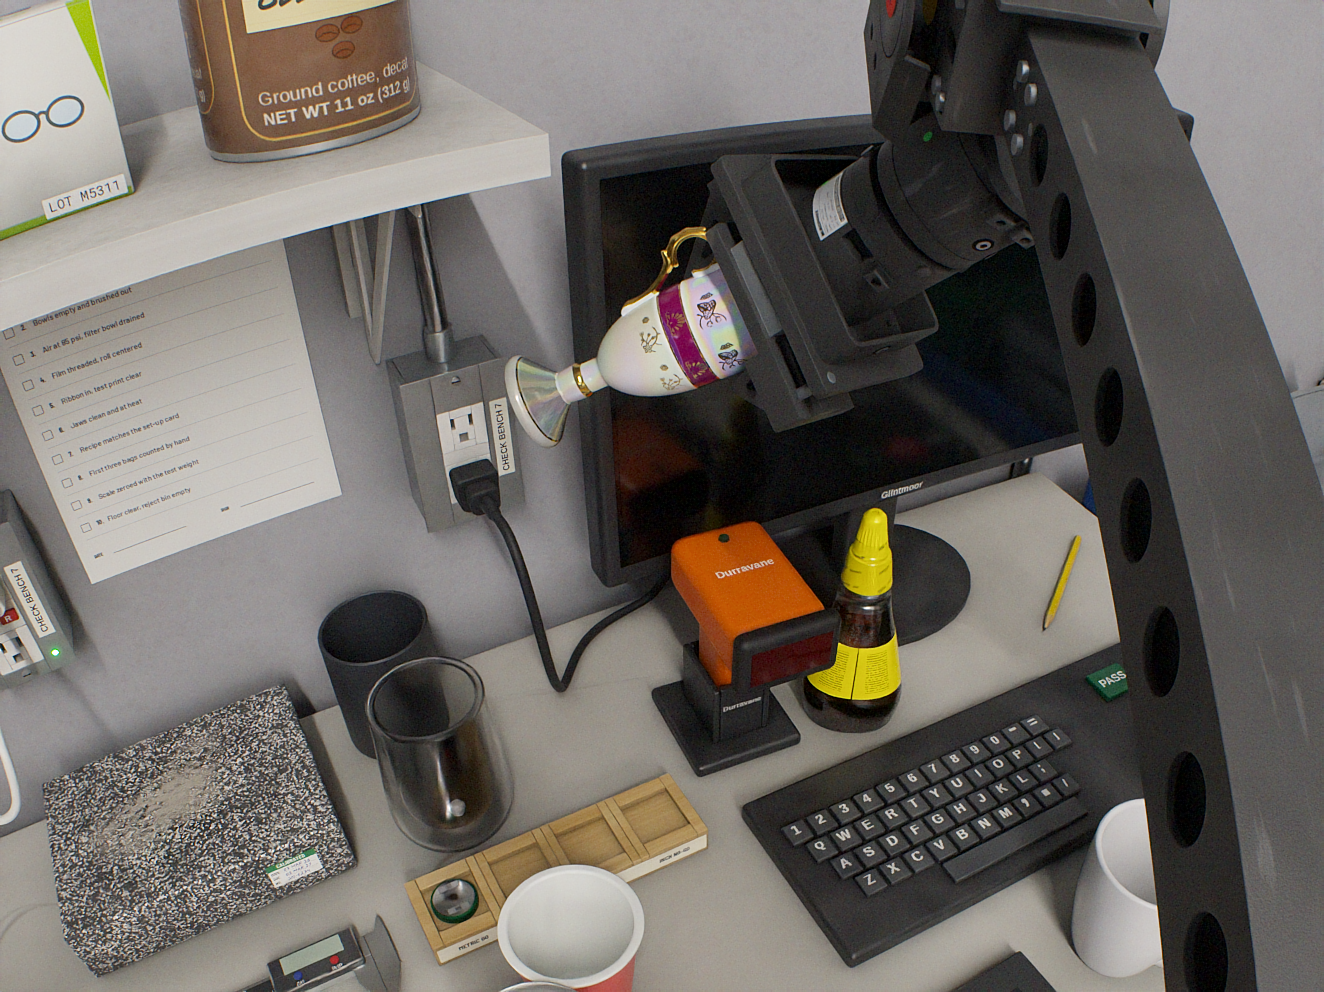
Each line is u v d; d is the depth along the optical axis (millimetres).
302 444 663
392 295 624
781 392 402
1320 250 1053
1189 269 186
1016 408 790
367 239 589
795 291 380
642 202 526
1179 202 194
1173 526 165
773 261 380
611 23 561
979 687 818
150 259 329
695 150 519
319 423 659
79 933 584
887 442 748
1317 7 784
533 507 802
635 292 565
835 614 624
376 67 360
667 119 627
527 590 664
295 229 351
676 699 787
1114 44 218
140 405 582
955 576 896
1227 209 934
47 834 702
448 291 642
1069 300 209
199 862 624
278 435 649
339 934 641
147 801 655
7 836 699
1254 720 150
